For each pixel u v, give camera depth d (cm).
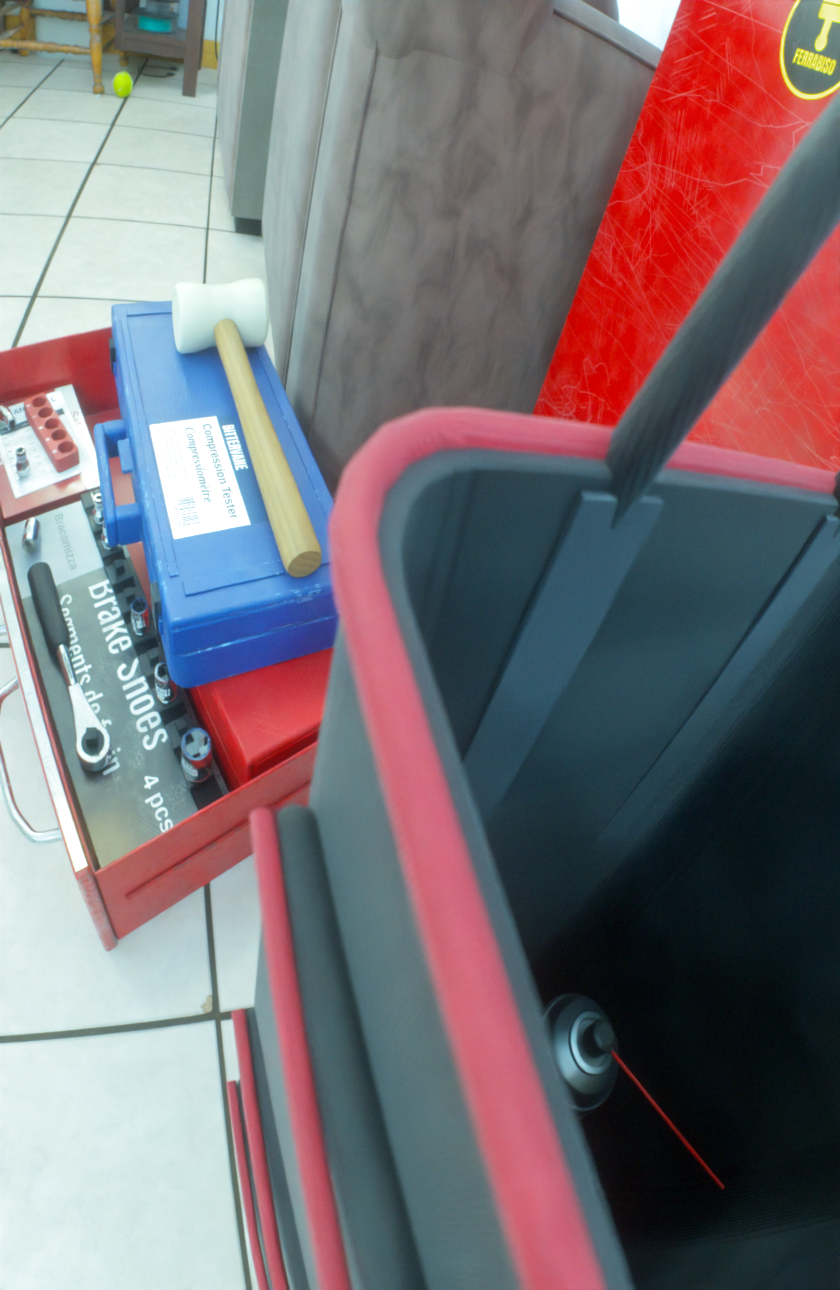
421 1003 7.6
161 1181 36.5
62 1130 35.7
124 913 42.6
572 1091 33.1
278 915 11.1
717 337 10.7
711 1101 32.5
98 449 53.1
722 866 32.1
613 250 51.4
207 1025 43.7
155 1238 34.3
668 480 14.3
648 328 47.9
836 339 31.8
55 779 37.6
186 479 49.5
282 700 49.7
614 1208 40.5
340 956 11.1
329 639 52.7
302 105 64.6
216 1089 41.4
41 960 41.3
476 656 15.9
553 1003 36.6
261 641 48.0
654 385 12.1
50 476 60.8
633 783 27.8
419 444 10.9
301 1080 9.9
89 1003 41.2
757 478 16.4
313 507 52.7
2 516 57.6
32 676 41.1
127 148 134.6
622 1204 39.7
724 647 22.0
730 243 38.9
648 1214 36.7
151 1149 37.4
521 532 13.4
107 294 93.5
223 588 44.7
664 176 44.5
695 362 11.2
